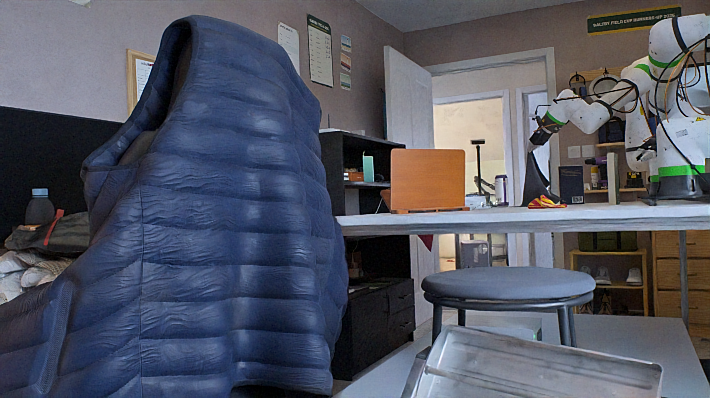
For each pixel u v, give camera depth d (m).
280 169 1.047
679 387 1.885
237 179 0.996
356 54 3.931
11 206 1.421
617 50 3.982
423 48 4.664
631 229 1.383
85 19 1.976
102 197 0.890
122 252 0.826
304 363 0.987
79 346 0.800
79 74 1.948
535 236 5.736
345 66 3.768
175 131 0.902
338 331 1.376
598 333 2.708
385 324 3.228
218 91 0.977
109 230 0.831
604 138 3.865
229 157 0.981
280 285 1.014
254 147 1.026
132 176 0.881
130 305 0.838
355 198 3.823
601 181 3.864
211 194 0.948
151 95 0.997
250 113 1.026
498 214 1.523
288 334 1.005
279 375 1.000
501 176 2.802
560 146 4.171
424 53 4.660
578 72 4.091
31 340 0.805
